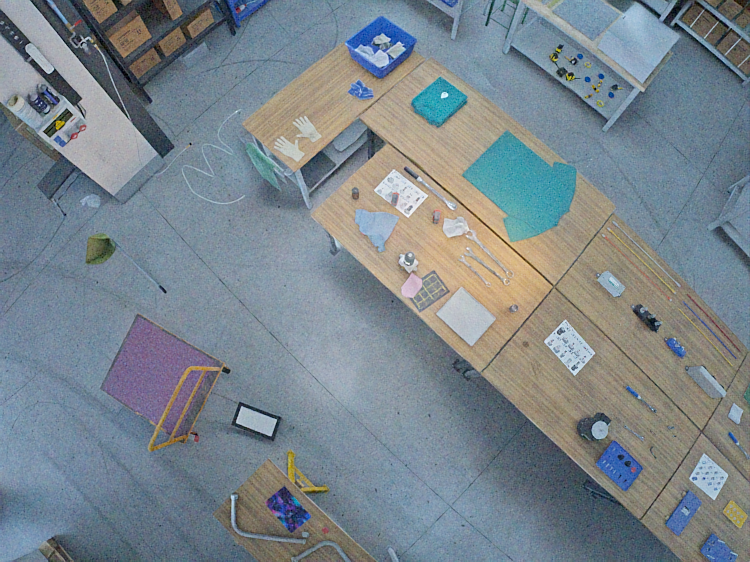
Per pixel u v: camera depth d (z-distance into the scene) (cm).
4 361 353.9
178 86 423.3
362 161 400.0
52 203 392.9
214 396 349.9
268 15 445.4
